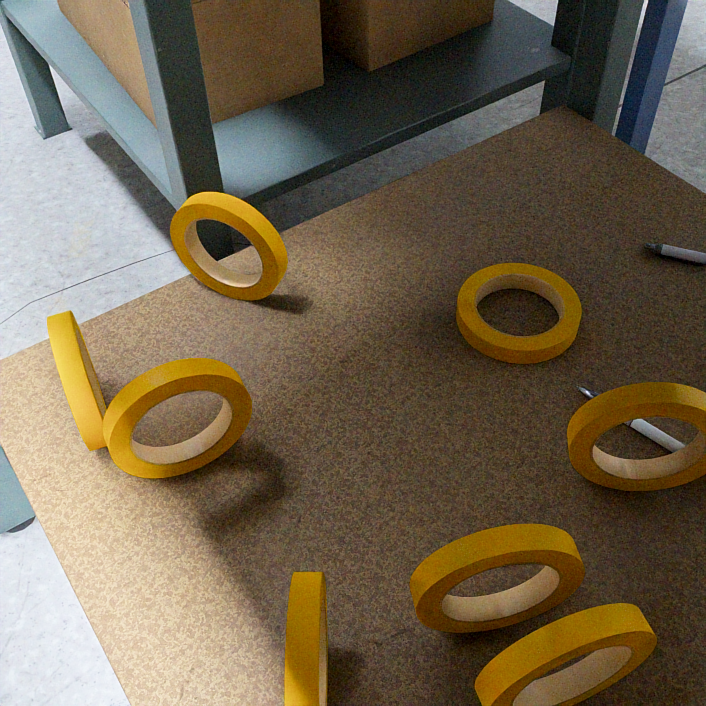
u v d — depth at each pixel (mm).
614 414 570
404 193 884
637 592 584
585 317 759
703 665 550
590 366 721
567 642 452
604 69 923
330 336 752
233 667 557
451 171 907
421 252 822
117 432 590
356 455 666
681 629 566
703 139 1250
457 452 666
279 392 711
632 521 621
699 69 1377
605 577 592
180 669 557
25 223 1162
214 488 649
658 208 857
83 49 1042
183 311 777
